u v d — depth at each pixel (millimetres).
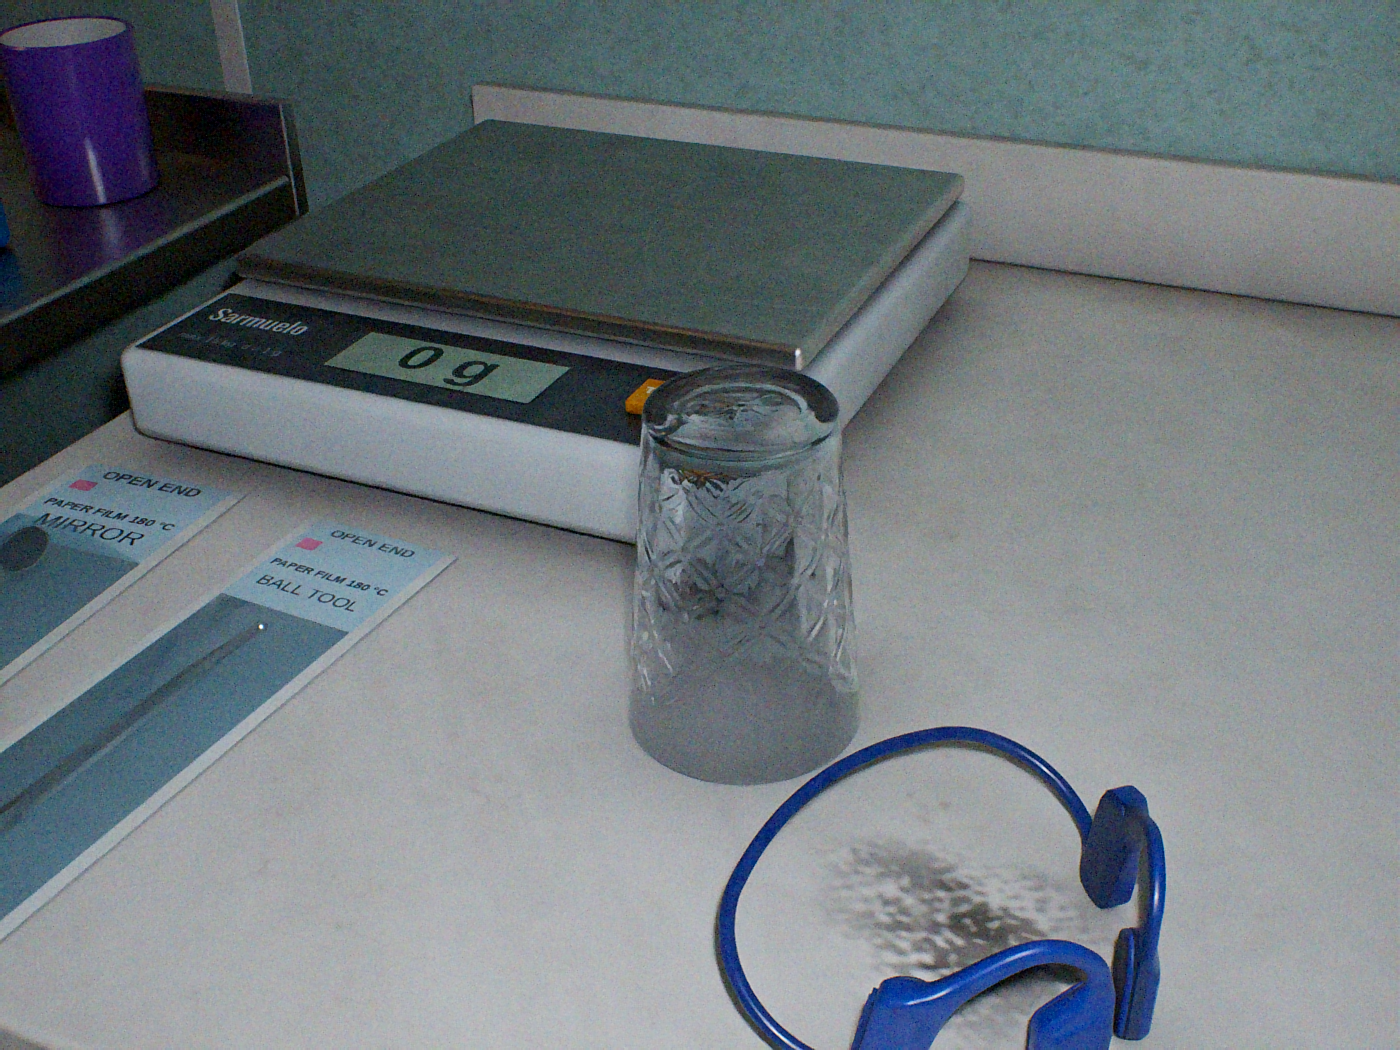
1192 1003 438
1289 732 538
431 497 663
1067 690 561
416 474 658
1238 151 833
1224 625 592
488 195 815
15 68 923
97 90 934
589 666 580
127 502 691
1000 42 858
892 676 571
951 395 762
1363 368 775
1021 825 502
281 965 459
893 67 889
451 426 638
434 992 449
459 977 453
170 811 518
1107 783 518
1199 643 583
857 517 666
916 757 531
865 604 610
